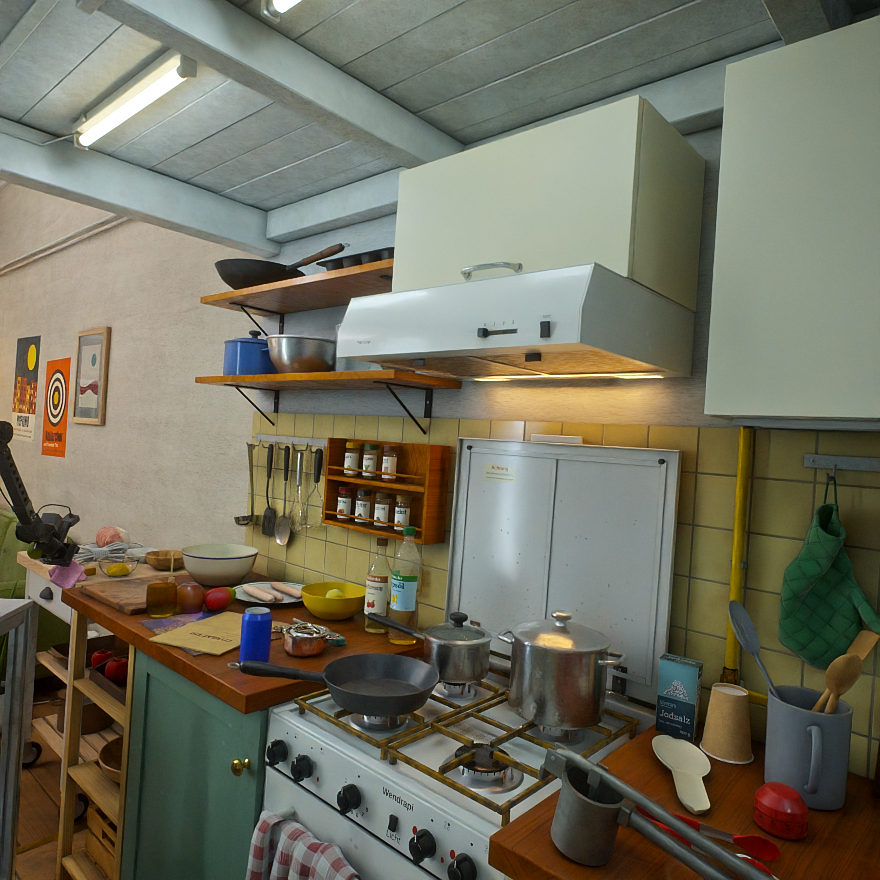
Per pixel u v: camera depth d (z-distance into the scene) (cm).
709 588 130.4
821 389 91.3
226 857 138.9
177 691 155.0
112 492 331.2
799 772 100.3
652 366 122.7
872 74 88.9
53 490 389.4
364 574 199.4
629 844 87.7
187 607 179.0
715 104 128.0
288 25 126.2
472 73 138.9
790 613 114.4
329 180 202.7
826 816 97.9
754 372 97.3
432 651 145.0
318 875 108.2
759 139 98.4
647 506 137.3
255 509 241.3
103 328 342.5
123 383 328.4
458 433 176.6
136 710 169.1
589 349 107.0
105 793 186.2
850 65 90.7
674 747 115.1
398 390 194.3
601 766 85.8
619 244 113.1
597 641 127.2
